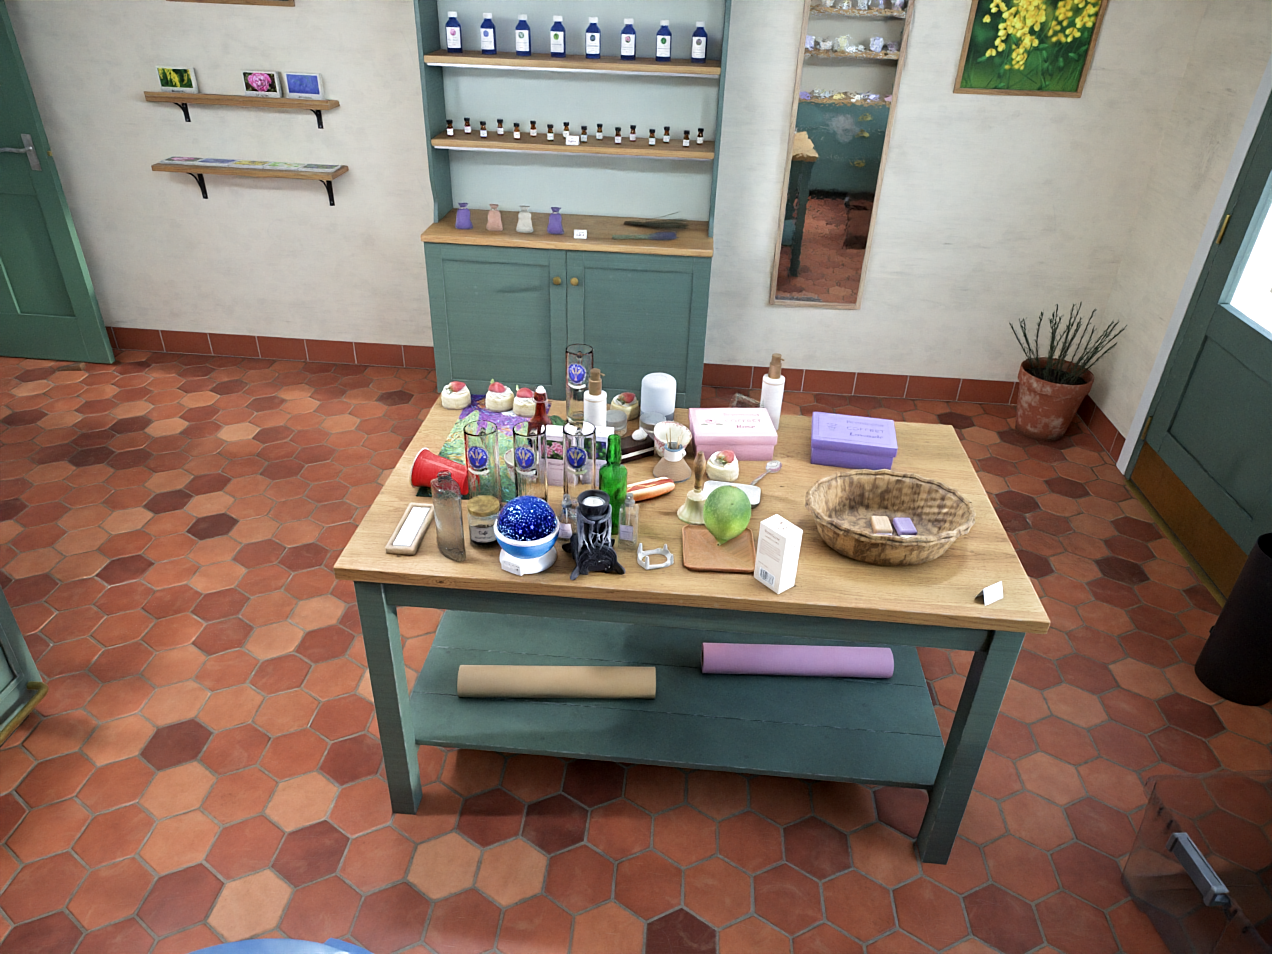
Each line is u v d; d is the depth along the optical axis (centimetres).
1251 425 290.0
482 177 386.3
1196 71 336.3
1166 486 334.9
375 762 228.6
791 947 189.6
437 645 238.3
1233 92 312.0
